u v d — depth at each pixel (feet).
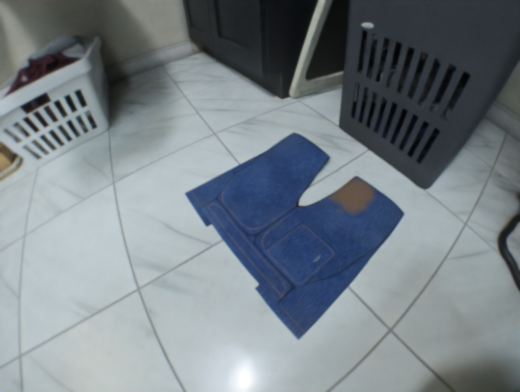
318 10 1.437
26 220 1.155
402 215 1.336
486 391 0.653
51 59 1.378
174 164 1.658
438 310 0.990
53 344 0.678
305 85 2.307
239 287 1.081
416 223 1.379
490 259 1.175
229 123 2.040
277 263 1.144
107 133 1.943
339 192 1.466
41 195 1.341
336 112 2.233
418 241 1.288
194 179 1.563
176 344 0.846
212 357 0.829
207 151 1.769
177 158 1.705
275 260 1.154
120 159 1.680
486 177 1.710
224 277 1.111
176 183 1.529
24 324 0.689
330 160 1.747
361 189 1.427
